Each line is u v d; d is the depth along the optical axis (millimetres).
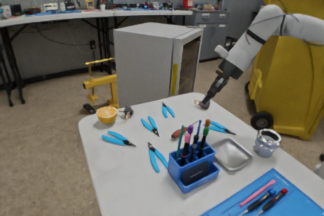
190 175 473
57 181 1143
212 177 494
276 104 1559
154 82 1170
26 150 1347
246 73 3021
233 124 733
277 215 410
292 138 1622
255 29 508
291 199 447
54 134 1529
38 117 1720
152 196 455
